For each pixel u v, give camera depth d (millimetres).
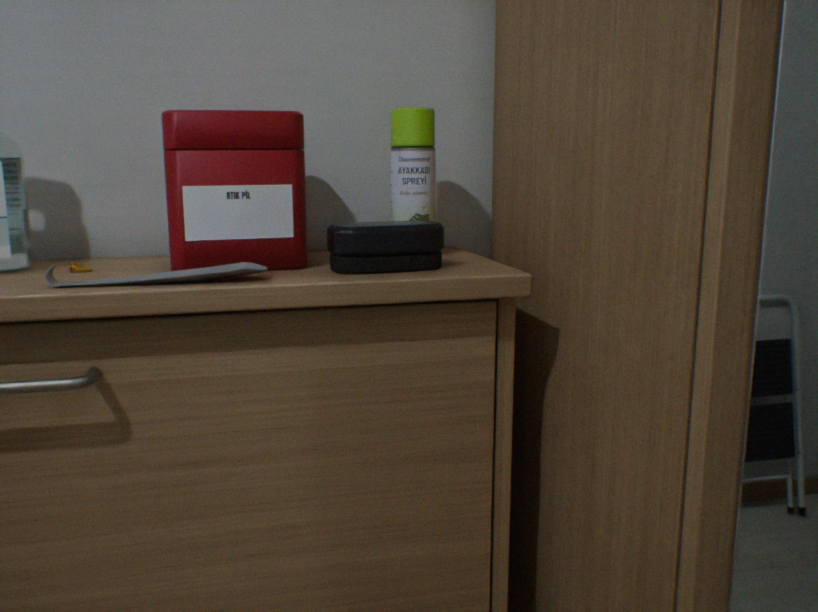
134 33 757
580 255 652
